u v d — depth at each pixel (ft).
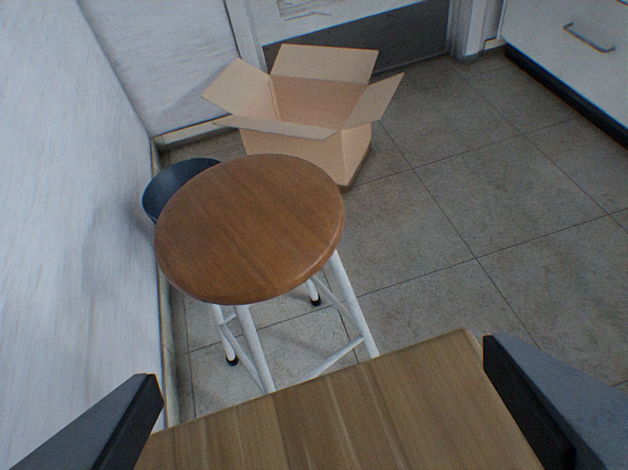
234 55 5.446
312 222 2.077
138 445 0.273
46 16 3.566
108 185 3.766
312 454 0.565
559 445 0.206
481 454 0.537
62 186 2.892
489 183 4.830
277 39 5.803
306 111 5.523
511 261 4.138
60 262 2.559
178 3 4.845
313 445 0.572
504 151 5.126
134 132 5.220
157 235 2.196
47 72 3.233
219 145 6.032
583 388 0.229
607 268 3.943
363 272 4.303
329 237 2.023
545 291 3.884
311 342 3.893
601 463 0.183
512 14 5.701
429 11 6.111
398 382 0.609
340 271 2.436
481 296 3.944
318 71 5.100
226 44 5.319
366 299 4.097
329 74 5.040
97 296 2.896
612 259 3.995
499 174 4.897
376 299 4.082
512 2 5.631
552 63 5.277
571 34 4.704
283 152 4.966
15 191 2.326
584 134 5.115
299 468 0.557
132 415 0.271
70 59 3.811
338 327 3.950
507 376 0.261
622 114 4.534
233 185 2.336
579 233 4.231
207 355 3.960
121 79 5.274
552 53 5.227
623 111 4.511
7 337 1.910
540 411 0.227
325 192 2.198
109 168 3.929
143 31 4.953
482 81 6.108
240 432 0.596
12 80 2.671
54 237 2.581
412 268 4.249
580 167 4.786
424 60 6.691
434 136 5.488
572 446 0.204
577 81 4.984
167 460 0.587
